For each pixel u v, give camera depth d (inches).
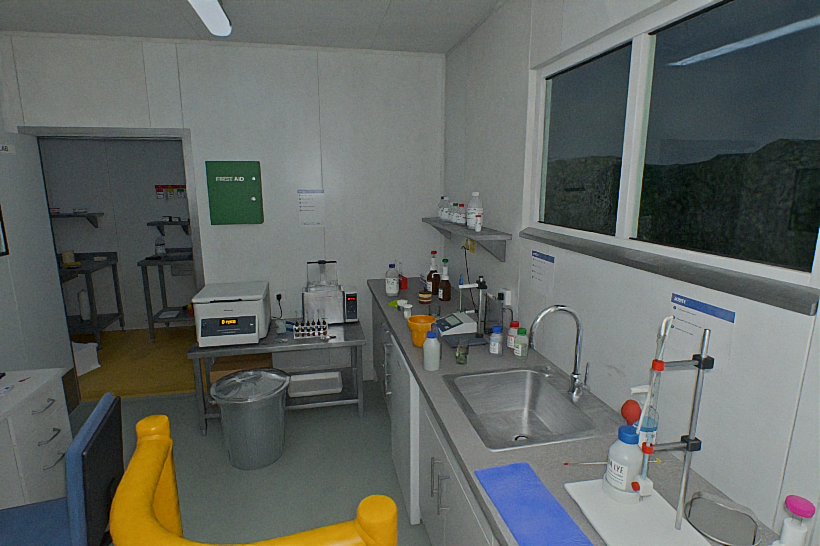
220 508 89.55
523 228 89.19
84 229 188.15
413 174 138.68
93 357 156.20
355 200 136.46
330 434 116.11
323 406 120.64
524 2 83.48
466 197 120.72
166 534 32.21
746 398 42.86
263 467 102.34
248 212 124.93
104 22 104.78
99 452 57.24
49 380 85.02
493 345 77.83
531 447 51.49
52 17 101.03
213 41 119.58
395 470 98.40
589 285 67.43
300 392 122.76
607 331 63.63
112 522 34.08
